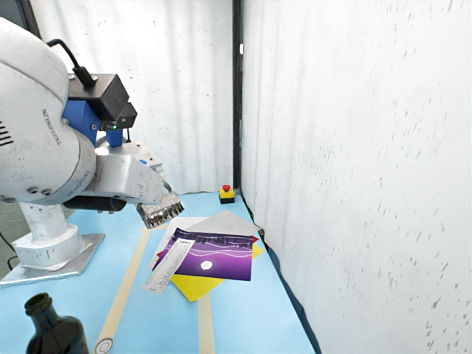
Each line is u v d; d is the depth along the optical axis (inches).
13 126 5.28
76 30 31.74
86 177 7.64
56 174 6.56
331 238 15.08
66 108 8.60
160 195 11.84
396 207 9.72
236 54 35.70
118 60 34.44
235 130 40.21
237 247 28.84
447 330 8.42
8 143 5.20
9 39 5.41
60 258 24.76
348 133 12.66
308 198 17.79
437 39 7.79
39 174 6.09
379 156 10.43
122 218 35.54
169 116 38.58
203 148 42.20
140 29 33.18
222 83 38.39
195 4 33.42
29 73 5.64
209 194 44.40
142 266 25.60
